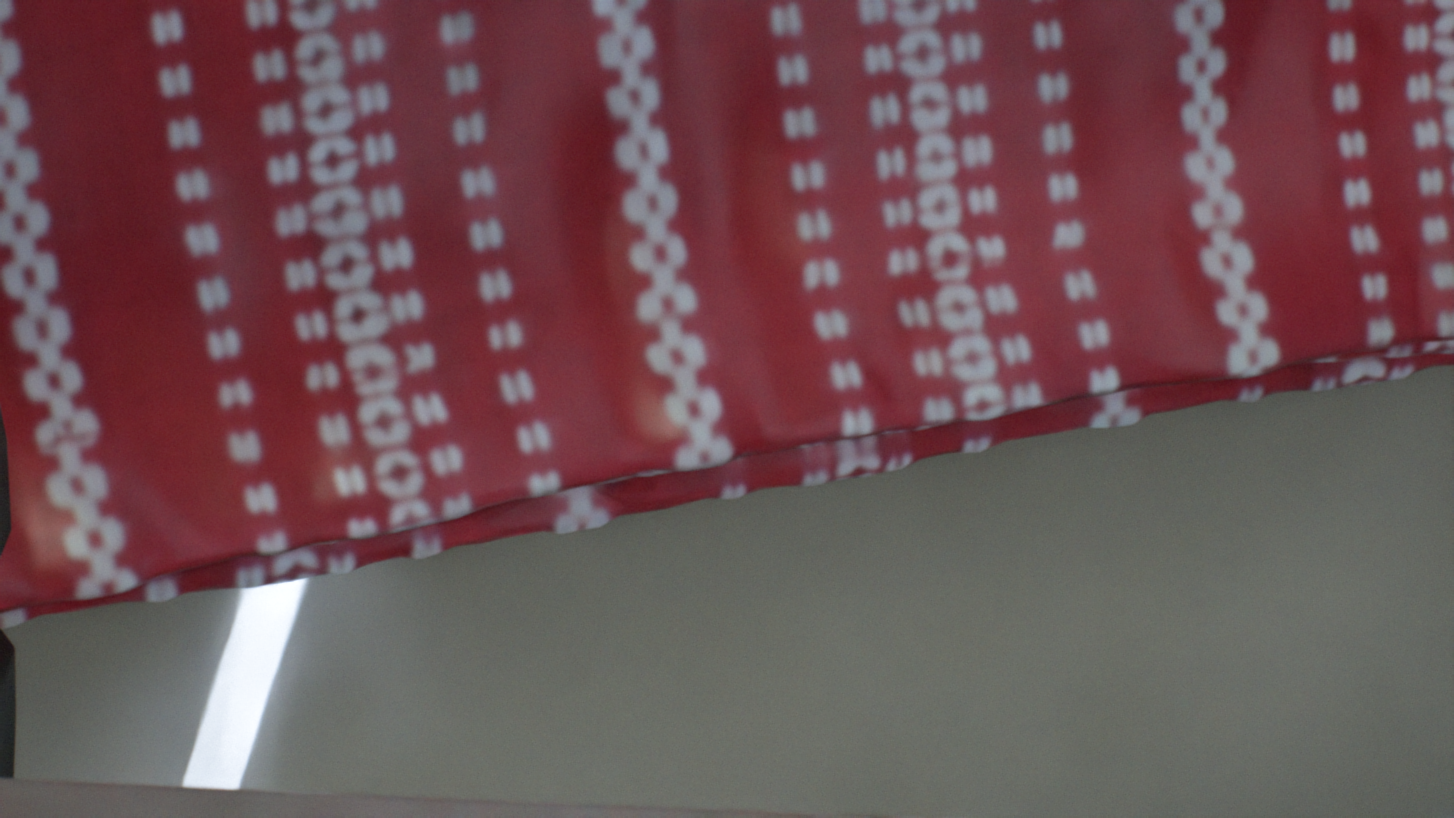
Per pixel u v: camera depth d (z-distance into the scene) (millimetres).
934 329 323
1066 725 368
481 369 312
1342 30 333
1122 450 358
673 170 315
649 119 314
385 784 343
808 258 320
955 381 324
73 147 297
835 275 320
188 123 299
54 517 300
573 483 315
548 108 311
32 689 327
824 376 321
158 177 300
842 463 337
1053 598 362
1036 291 326
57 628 325
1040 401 327
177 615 329
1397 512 373
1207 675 372
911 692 360
